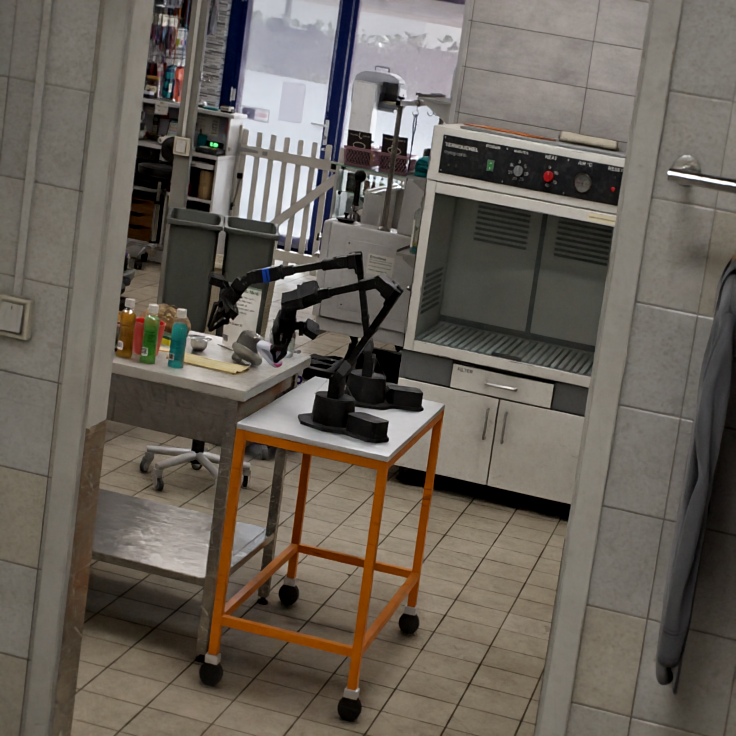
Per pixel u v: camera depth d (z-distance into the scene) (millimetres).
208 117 13680
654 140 3579
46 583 4016
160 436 8127
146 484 7293
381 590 6436
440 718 5312
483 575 6837
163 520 5928
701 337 3615
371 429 5168
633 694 3737
